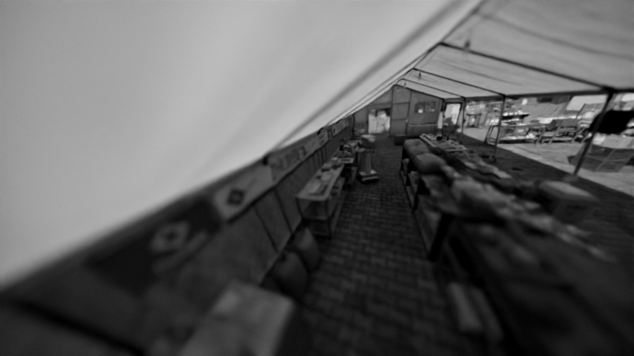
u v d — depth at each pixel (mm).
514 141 5742
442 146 4010
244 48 237
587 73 1891
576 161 3852
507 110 7515
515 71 2391
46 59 129
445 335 1329
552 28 1309
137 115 222
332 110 1752
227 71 261
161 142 308
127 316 867
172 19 151
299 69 369
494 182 2293
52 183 251
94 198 372
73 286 703
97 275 765
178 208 1047
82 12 118
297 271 1584
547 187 2085
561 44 1447
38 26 113
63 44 127
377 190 3638
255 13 200
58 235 457
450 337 1315
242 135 561
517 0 1209
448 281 1676
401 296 1629
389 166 4879
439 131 8714
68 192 295
